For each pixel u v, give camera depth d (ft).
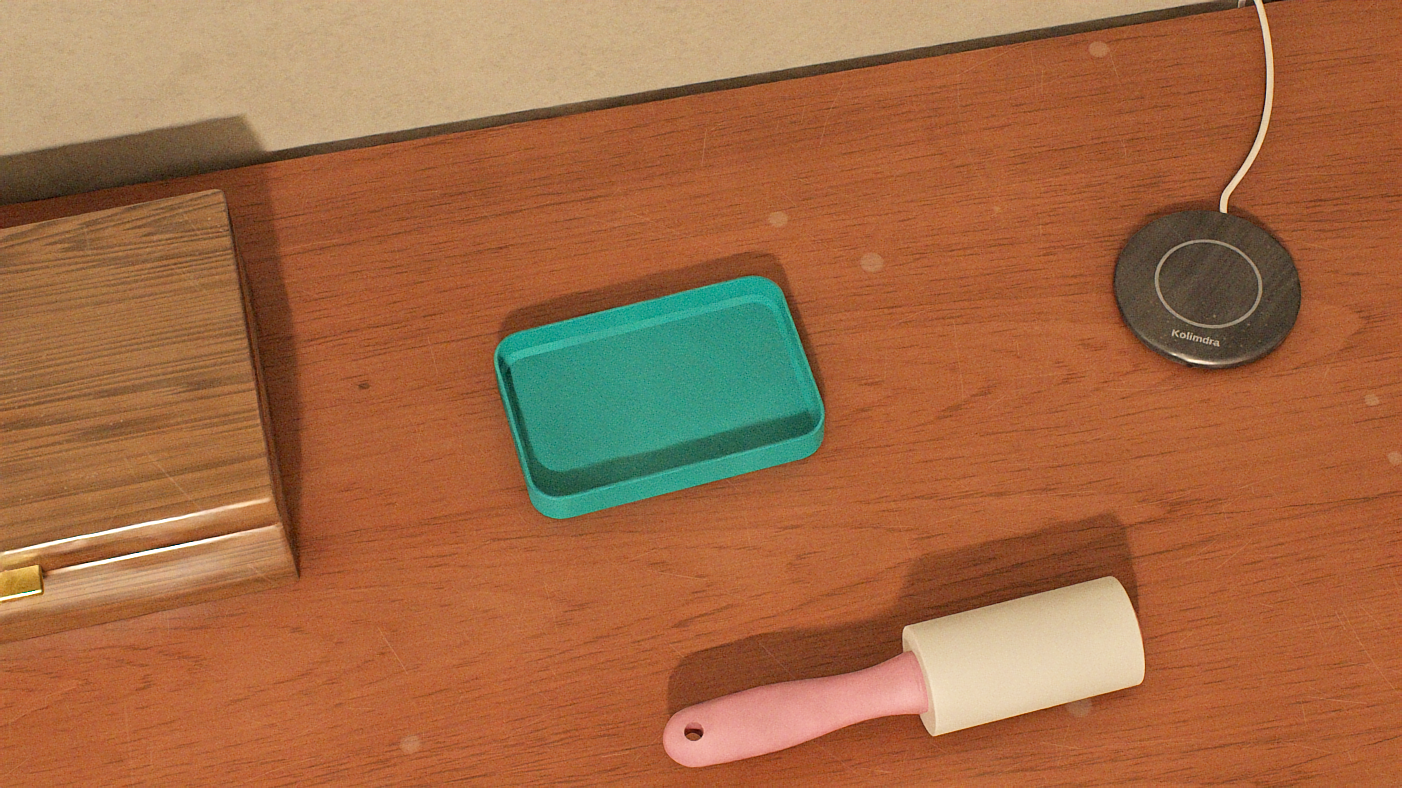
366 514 4.211
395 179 4.550
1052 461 4.246
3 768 3.993
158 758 3.998
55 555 3.905
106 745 4.010
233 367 4.029
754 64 4.683
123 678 4.068
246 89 4.476
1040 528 4.183
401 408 4.312
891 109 4.615
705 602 4.123
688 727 3.909
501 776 3.976
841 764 3.980
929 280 4.429
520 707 4.034
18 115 4.421
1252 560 4.149
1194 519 4.188
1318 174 4.532
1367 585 4.124
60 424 3.980
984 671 3.882
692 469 4.180
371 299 4.423
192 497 3.913
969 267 4.442
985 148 4.569
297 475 4.250
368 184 4.546
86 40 4.294
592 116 4.615
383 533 4.193
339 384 4.338
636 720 4.021
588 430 4.278
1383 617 4.095
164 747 4.007
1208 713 4.015
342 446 4.277
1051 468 4.239
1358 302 4.396
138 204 4.189
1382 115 4.595
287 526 4.088
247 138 4.590
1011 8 4.687
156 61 4.371
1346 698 4.025
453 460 4.261
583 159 4.568
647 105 4.626
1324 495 4.208
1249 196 4.510
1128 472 4.234
